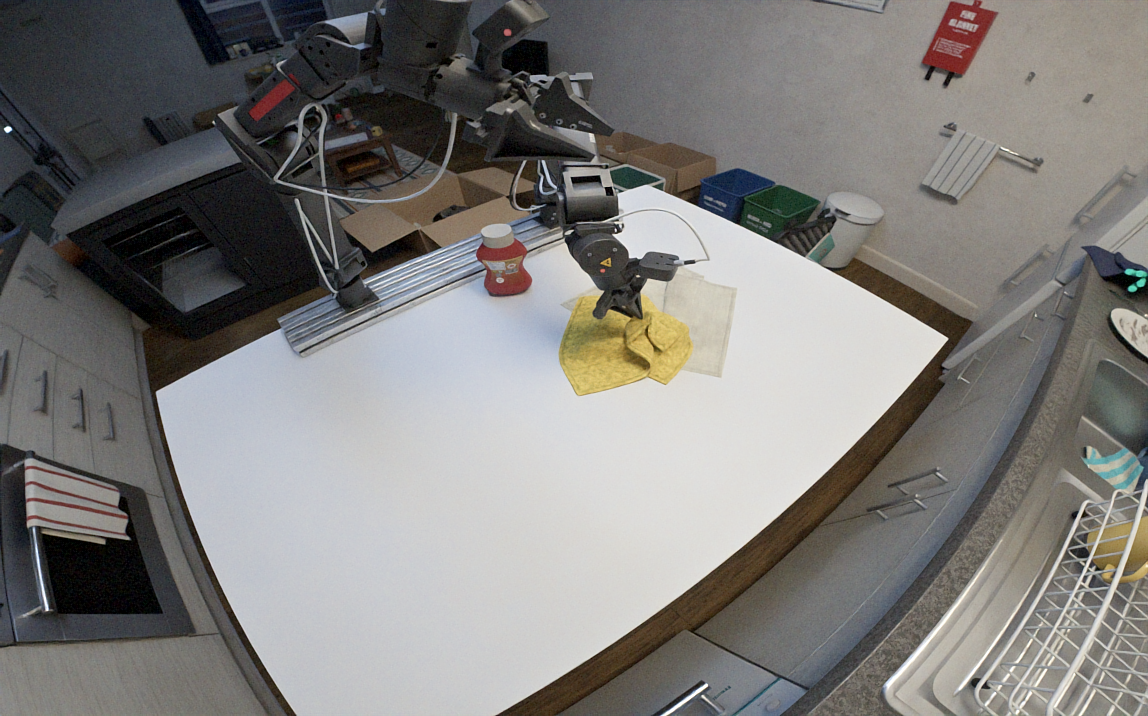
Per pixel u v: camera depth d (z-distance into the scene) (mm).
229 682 761
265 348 766
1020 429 535
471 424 656
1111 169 966
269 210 1536
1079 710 258
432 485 591
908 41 1186
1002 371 948
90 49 2454
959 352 1485
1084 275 788
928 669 322
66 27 2154
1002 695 277
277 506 563
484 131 289
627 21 2001
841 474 1346
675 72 2086
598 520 556
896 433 1437
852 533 841
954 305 1834
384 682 413
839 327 778
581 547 532
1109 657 290
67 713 382
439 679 419
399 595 488
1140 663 274
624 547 531
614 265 521
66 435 901
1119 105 815
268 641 435
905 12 1103
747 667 546
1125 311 658
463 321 798
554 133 308
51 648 458
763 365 721
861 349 741
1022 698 284
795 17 1412
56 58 2307
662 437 637
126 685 528
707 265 897
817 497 1298
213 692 693
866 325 781
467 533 545
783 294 838
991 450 641
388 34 253
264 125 394
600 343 712
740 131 2106
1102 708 252
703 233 977
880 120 1525
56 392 958
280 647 432
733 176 2302
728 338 760
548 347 753
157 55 2916
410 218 2289
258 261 1687
